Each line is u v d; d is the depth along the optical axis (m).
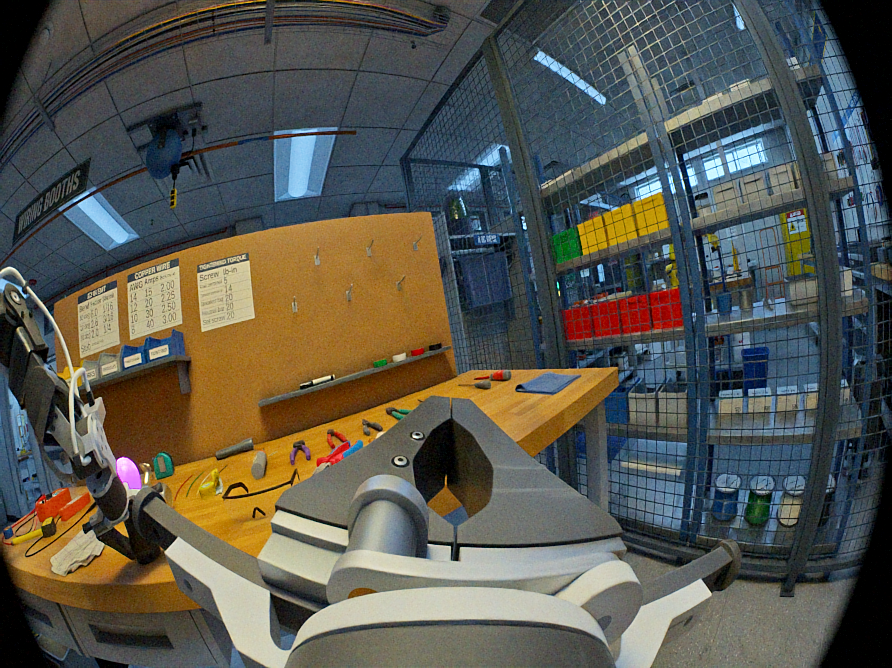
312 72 1.565
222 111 1.473
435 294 1.311
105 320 0.599
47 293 1.239
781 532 0.410
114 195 1.334
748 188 0.556
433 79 1.983
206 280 0.846
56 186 0.524
